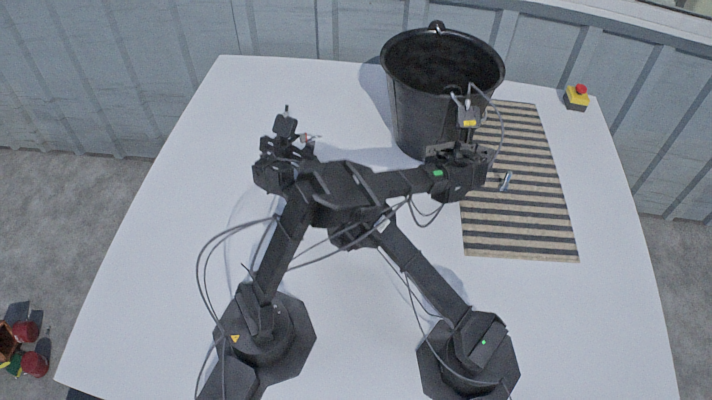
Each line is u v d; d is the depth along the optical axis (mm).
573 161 1117
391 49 1009
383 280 895
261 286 648
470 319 669
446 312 660
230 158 1114
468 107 779
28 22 1430
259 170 874
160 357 781
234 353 784
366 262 922
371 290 881
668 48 1150
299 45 1453
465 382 685
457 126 787
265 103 1256
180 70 1572
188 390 743
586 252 933
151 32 1460
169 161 1110
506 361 702
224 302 860
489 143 1148
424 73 1127
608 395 723
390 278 898
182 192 1043
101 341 793
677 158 1560
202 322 831
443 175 670
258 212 1005
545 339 806
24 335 1396
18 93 1800
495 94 1293
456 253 936
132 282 883
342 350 801
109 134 1956
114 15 1400
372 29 1362
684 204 1745
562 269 906
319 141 1153
